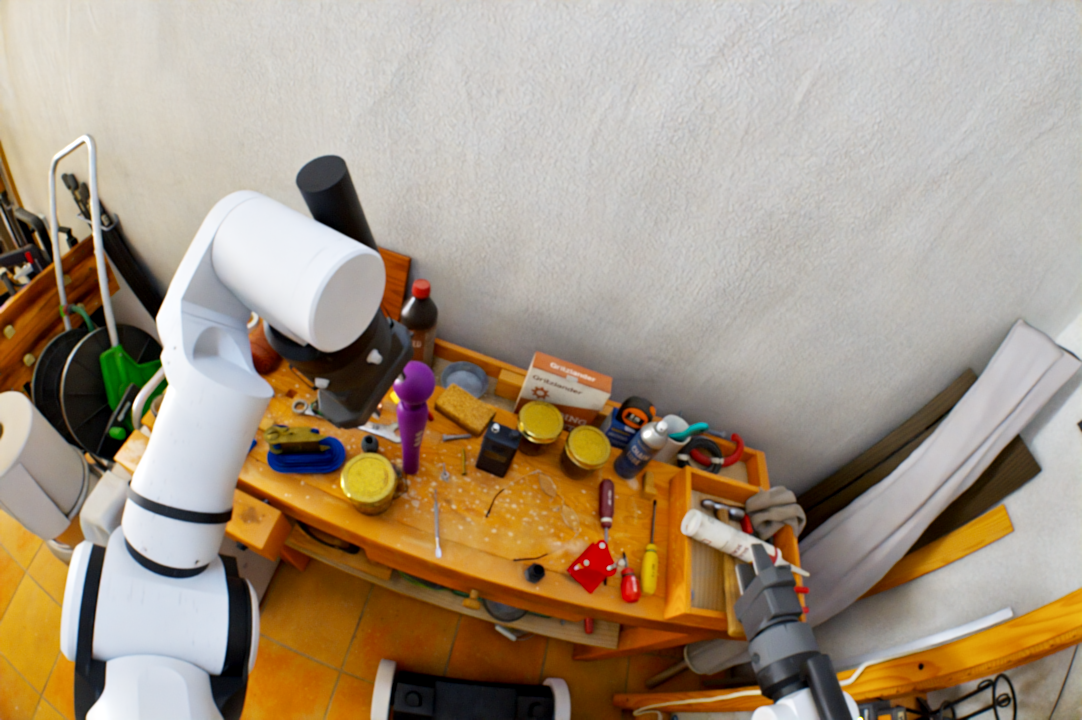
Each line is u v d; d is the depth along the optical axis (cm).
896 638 79.3
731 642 101.6
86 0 39.5
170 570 17.7
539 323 88.9
